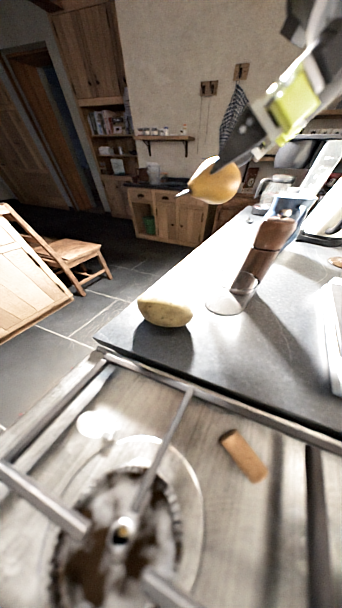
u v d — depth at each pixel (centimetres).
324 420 17.5
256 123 15.8
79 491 15.3
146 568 10.7
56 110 294.9
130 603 10.6
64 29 184.7
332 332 25.0
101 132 256.7
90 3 165.8
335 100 137.5
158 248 247.0
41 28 190.1
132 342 24.2
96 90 215.1
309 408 18.3
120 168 295.9
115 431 18.3
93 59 194.8
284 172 183.1
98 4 164.8
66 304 147.7
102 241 261.4
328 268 43.2
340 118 142.6
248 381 20.3
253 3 118.7
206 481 16.2
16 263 98.7
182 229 235.4
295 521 14.5
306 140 60.0
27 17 187.3
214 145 185.9
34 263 107.1
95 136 262.2
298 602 11.8
